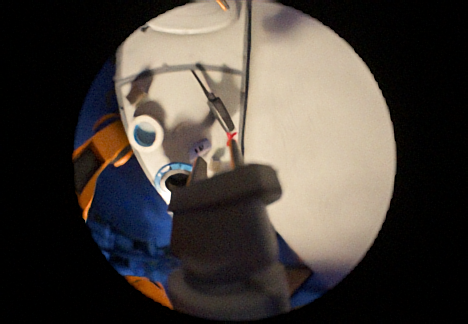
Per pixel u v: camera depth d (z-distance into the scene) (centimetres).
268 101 24.9
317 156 16.4
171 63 12.1
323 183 15.6
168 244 208.0
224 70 20.0
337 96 8.0
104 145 9.3
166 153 25.5
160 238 159.9
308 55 7.8
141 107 14.3
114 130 12.5
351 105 6.0
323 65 6.8
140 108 14.2
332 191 13.2
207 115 26.4
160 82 13.8
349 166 9.3
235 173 5.8
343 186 10.6
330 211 13.2
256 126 33.8
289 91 17.5
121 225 68.2
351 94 5.0
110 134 11.1
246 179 5.2
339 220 10.2
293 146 22.2
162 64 10.9
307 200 20.2
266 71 20.2
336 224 10.7
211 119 27.8
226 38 12.5
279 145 26.7
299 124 18.7
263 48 15.6
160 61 10.0
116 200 55.5
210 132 30.2
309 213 19.5
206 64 16.7
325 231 13.4
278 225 33.6
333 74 6.2
